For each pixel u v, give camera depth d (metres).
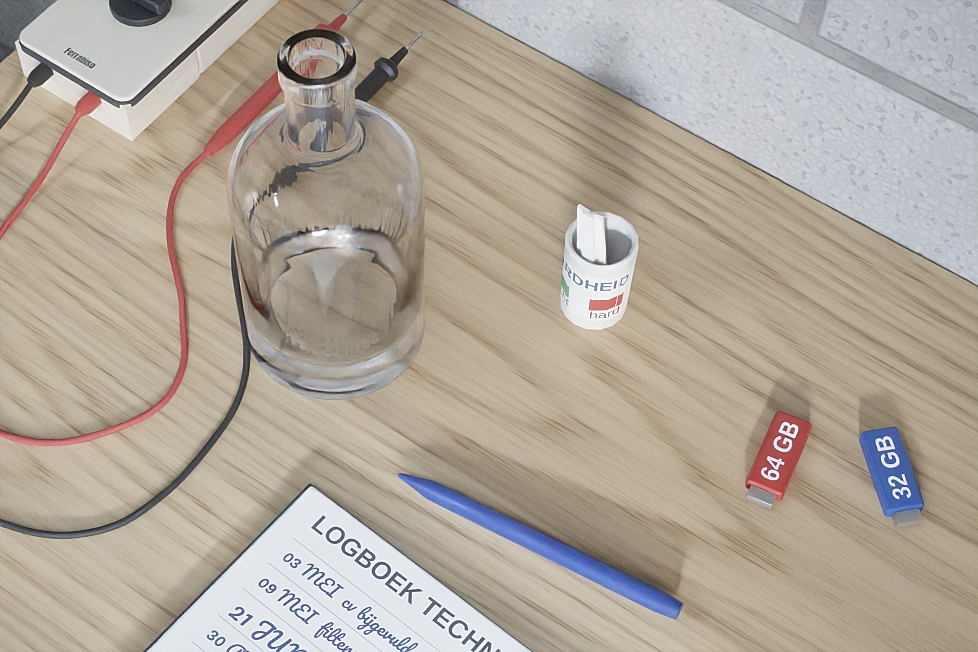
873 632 0.765
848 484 0.805
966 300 0.863
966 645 0.763
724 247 0.877
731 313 0.855
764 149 0.894
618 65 0.916
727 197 0.894
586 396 0.827
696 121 0.910
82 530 0.778
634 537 0.787
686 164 0.905
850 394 0.832
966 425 0.824
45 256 0.862
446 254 0.869
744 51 0.852
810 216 0.889
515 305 0.854
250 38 0.944
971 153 0.810
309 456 0.805
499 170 0.899
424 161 0.901
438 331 0.844
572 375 0.833
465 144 0.908
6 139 0.901
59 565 0.771
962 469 0.811
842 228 0.885
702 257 0.873
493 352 0.839
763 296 0.861
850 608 0.771
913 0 0.766
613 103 0.926
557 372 0.834
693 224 0.884
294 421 0.815
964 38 0.764
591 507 0.795
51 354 0.831
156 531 0.782
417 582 0.761
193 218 0.877
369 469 0.802
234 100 0.920
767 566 0.781
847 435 0.819
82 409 0.815
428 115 0.918
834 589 0.776
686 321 0.852
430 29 0.951
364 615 0.752
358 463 0.804
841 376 0.837
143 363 0.830
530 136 0.912
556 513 0.793
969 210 0.837
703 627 0.764
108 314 0.844
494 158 0.904
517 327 0.847
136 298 0.850
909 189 0.851
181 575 0.770
